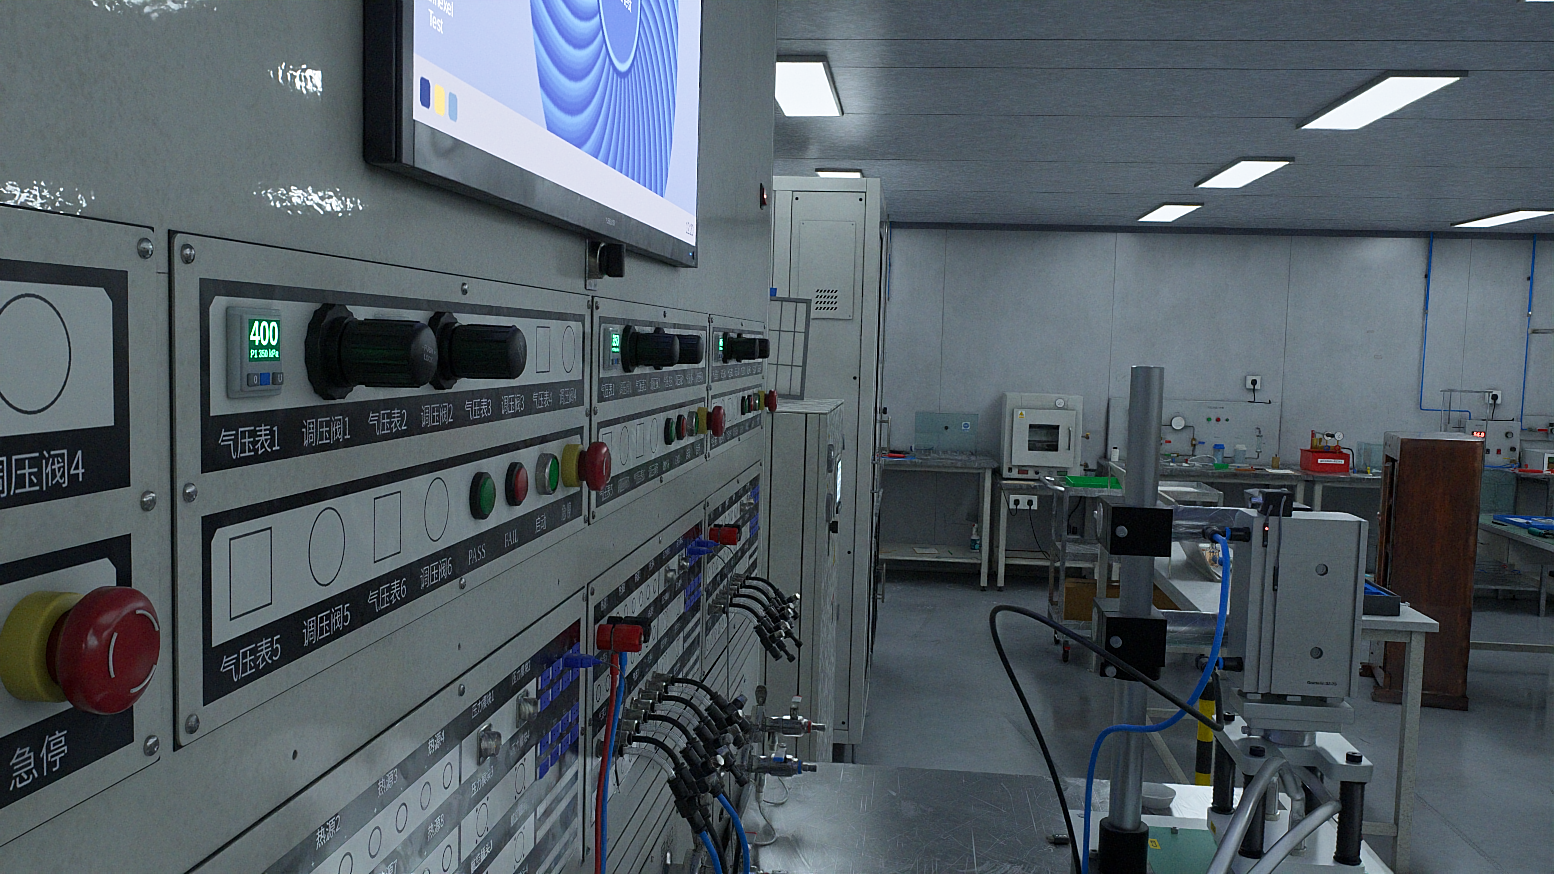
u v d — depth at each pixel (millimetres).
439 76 637
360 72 591
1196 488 6698
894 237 8846
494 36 715
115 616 370
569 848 1008
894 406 8936
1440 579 5767
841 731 4726
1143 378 1163
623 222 1037
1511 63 3644
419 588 679
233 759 501
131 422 424
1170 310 8681
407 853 676
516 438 836
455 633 742
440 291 694
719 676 1805
